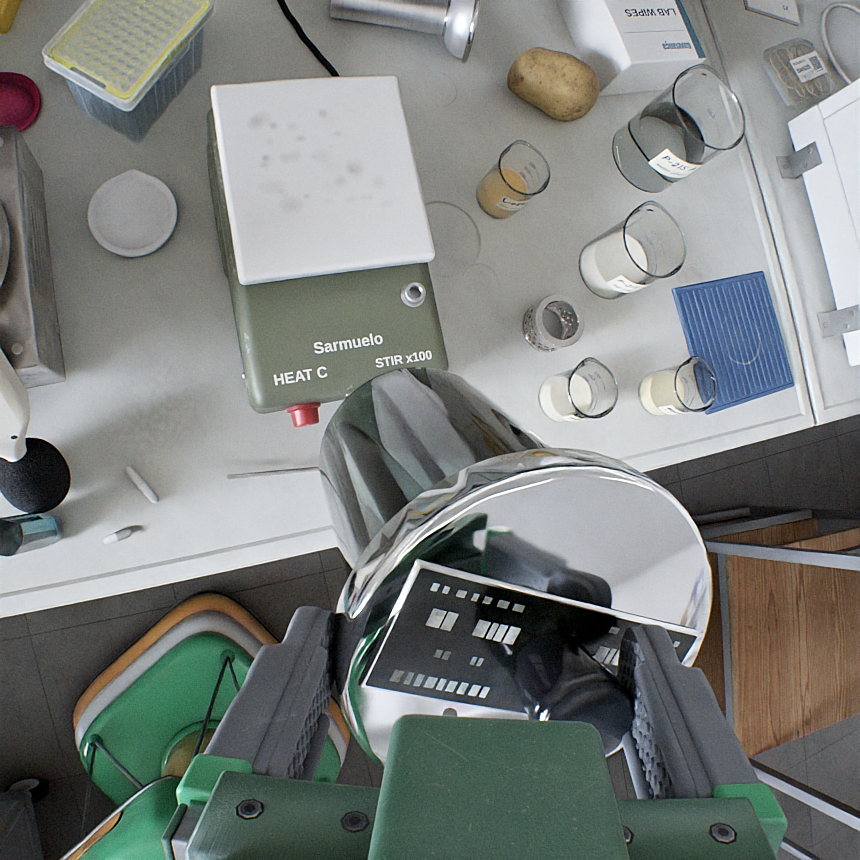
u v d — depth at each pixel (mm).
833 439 1962
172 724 1126
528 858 70
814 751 1865
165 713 1124
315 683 155
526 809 78
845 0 892
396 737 92
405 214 531
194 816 110
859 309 756
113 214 558
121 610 1347
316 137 514
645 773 153
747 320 755
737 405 746
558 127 705
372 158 526
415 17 618
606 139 723
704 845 95
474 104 678
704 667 1460
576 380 656
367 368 543
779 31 834
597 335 697
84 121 561
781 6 832
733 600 1239
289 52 623
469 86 678
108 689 1175
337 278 541
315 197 510
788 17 834
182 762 984
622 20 656
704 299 738
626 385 703
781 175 801
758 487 1854
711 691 151
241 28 610
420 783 82
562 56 628
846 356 810
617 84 703
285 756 129
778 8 830
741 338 750
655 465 704
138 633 1354
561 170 701
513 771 85
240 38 609
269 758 127
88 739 1075
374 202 524
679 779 124
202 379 579
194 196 587
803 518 1578
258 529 583
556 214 695
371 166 525
